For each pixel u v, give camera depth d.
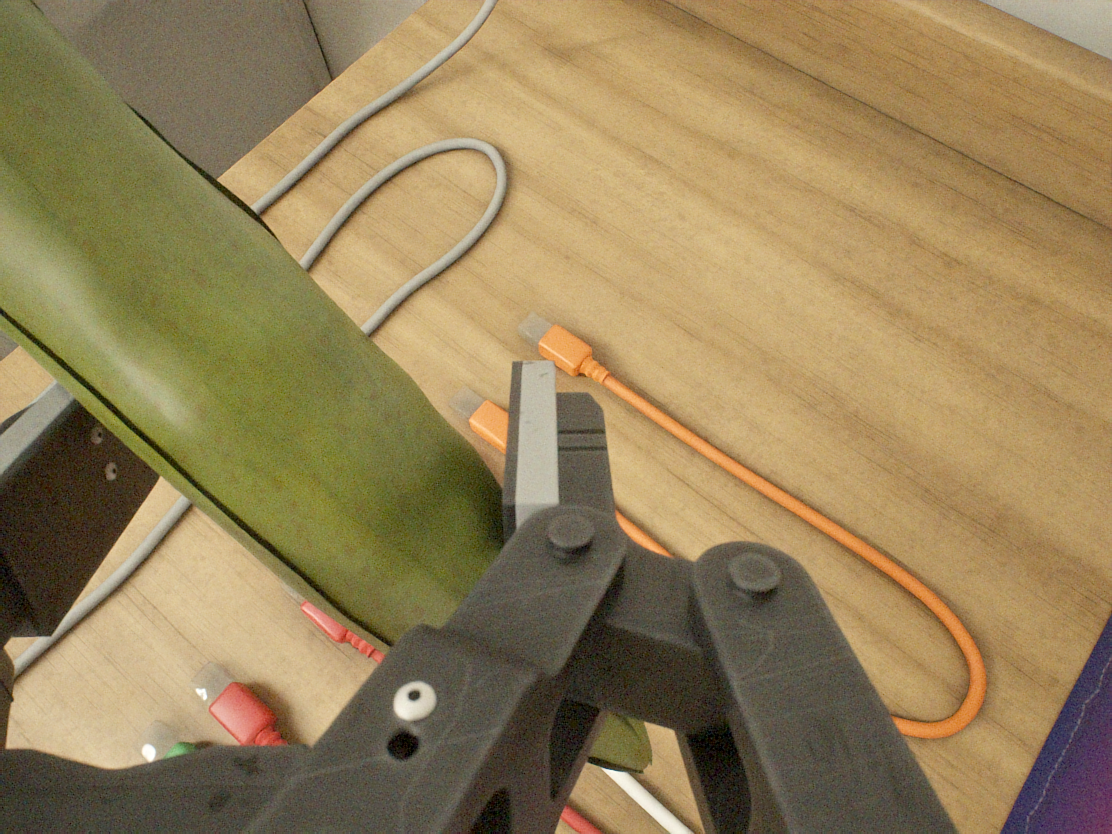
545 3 0.436
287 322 0.099
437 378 0.345
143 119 0.111
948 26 0.342
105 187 0.092
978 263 0.361
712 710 0.079
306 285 0.105
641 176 0.386
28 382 0.350
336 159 0.396
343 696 0.293
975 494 0.318
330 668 0.298
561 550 0.078
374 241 0.375
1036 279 0.357
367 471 0.101
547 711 0.066
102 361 0.095
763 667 0.067
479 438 0.333
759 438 0.330
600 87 0.410
